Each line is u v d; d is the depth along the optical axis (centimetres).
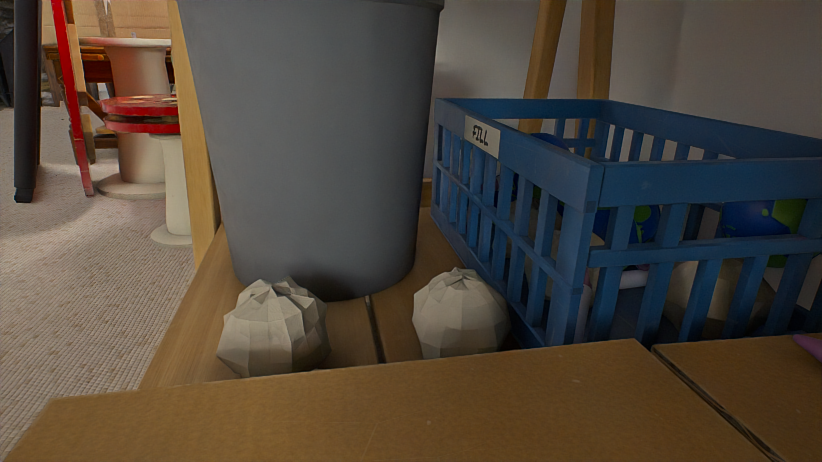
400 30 38.5
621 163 28.0
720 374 24.4
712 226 63.4
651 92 73.7
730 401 22.5
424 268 53.5
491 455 19.1
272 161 39.8
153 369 35.9
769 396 23.0
